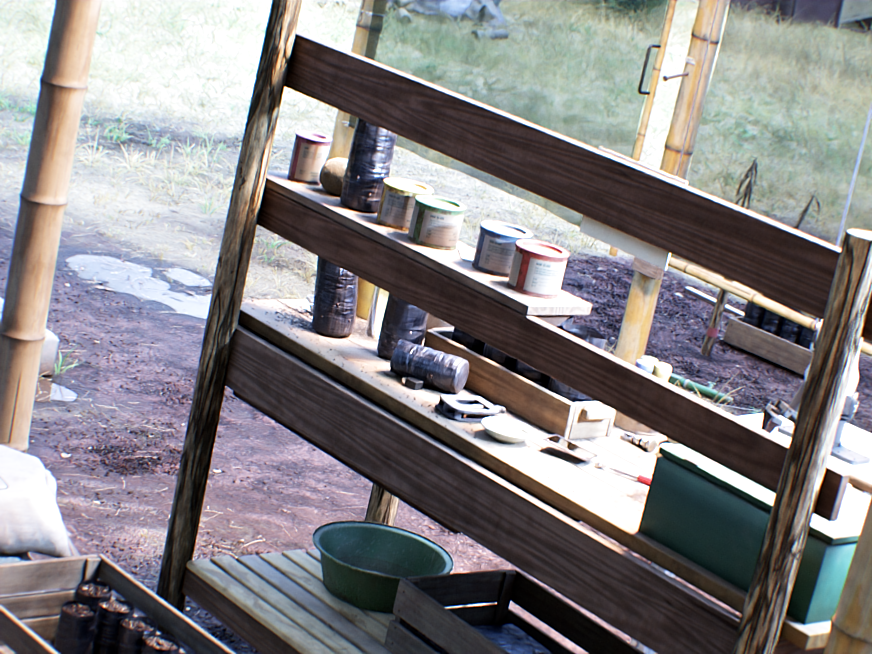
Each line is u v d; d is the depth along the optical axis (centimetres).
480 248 386.7
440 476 385.1
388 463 395.9
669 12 694.8
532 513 367.3
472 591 428.4
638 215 350.4
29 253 459.6
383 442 396.8
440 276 387.3
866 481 366.7
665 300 879.0
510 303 373.7
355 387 406.7
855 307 311.3
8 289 463.8
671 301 879.2
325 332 427.5
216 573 440.1
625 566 351.0
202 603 439.7
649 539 352.5
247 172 420.8
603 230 359.4
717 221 337.5
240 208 422.7
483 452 380.2
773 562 322.5
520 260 376.6
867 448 435.0
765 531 324.2
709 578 340.7
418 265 391.8
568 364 363.2
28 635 362.7
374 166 410.1
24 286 461.5
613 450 395.8
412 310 416.0
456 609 427.7
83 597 391.9
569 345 362.9
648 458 395.7
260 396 425.1
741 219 333.8
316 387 411.6
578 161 360.5
